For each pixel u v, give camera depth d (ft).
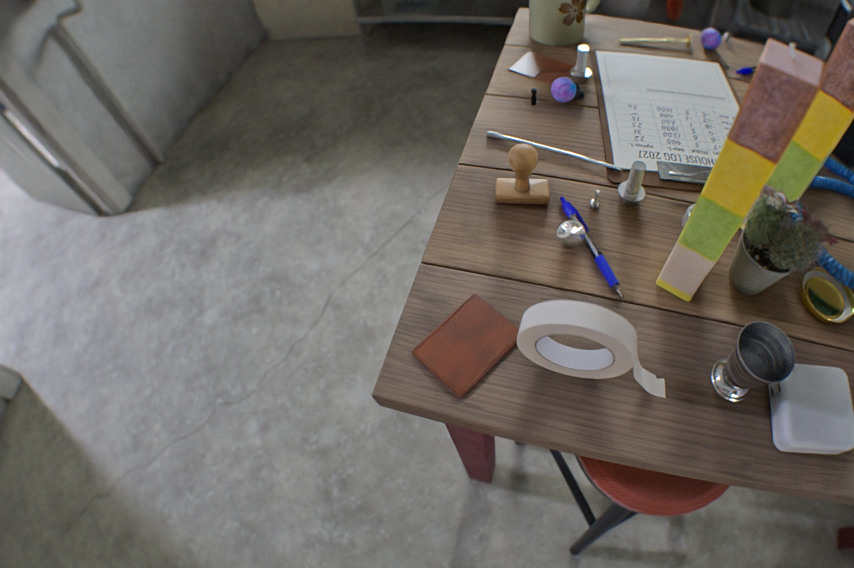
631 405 1.226
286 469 3.756
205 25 6.400
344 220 5.069
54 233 6.052
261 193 5.533
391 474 3.631
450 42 6.777
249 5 7.196
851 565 2.595
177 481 3.804
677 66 1.954
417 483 3.567
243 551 3.428
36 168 5.155
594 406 1.243
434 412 1.305
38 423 4.322
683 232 1.152
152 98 5.892
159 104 6.056
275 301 4.653
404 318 1.469
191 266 5.104
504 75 2.066
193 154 6.285
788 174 1.156
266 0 6.917
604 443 1.187
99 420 4.235
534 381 1.307
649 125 1.751
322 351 4.284
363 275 4.651
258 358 4.343
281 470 3.756
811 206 1.465
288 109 6.426
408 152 5.492
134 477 3.866
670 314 1.343
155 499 3.734
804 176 1.107
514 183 1.619
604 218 1.559
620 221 1.543
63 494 3.844
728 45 2.057
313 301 4.582
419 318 1.462
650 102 1.827
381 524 3.435
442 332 1.416
